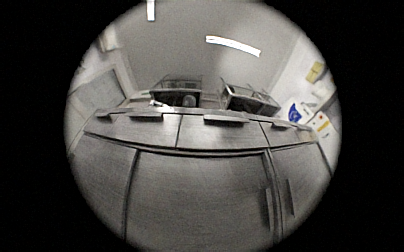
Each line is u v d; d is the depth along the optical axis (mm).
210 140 256
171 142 236
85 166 108
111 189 116
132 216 100
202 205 165
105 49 400
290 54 755
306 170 196
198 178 216
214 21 675
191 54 1202
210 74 1564
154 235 81
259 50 986
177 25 711
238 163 255
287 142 280
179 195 177
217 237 99
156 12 424
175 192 180
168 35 842
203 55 1225
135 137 227
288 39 552
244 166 248
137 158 222
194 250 67
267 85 1614
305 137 327
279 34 563
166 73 1489
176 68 1422
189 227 118
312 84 539
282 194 154
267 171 228
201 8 477
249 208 154
